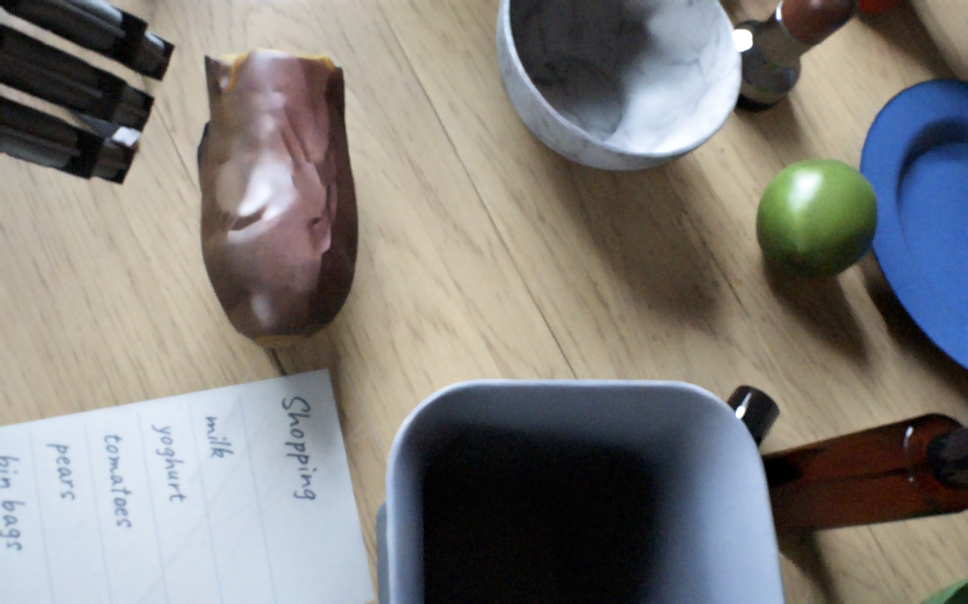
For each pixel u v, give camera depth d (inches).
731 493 12.09
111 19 10.59
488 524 16.15
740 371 19.05
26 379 14.63
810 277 19.07
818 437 19.18
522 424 11.73
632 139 19.30
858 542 18.67
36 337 14.87
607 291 18.63
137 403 15.05
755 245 20.21
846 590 18.24
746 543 11.86
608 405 11.83
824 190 18.32
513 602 15.87
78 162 10.86
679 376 18.55
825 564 18.27
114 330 15.30
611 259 18.91
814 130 21.90
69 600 13.85
